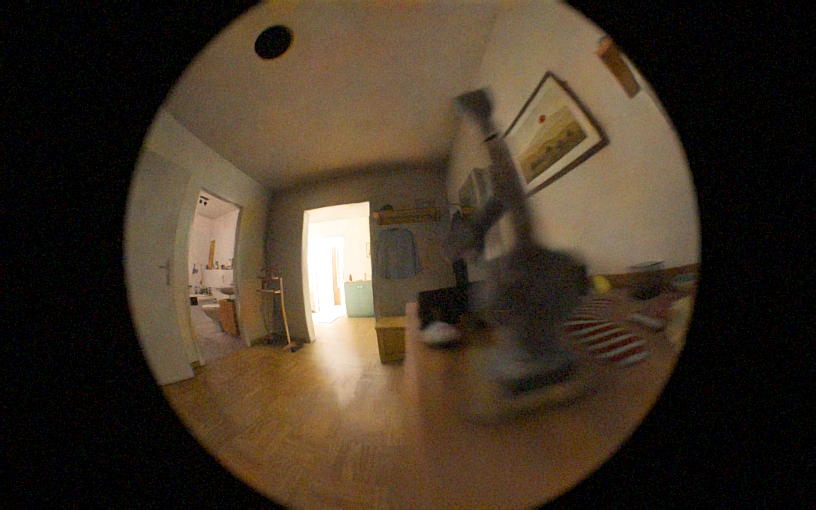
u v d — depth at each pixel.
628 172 0.150
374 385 1.101
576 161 0.349
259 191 1.825
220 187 1.022
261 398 0.543
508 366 0.122
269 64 0.345
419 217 2.182
